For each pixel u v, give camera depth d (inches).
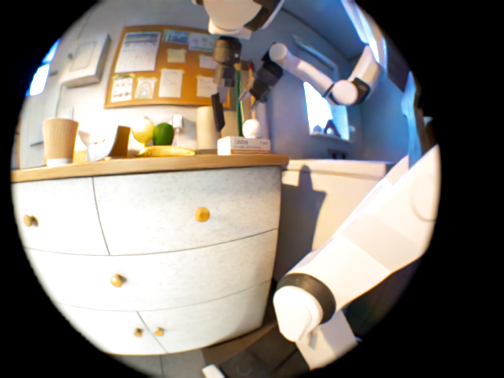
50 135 6.67
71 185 7.66
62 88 14.70
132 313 9.76
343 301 5.49
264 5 4.17
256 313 16.43
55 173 6.43
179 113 25.18
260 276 15.38
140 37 19.04
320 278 7.33
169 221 11.03
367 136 55.46
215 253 12.80
